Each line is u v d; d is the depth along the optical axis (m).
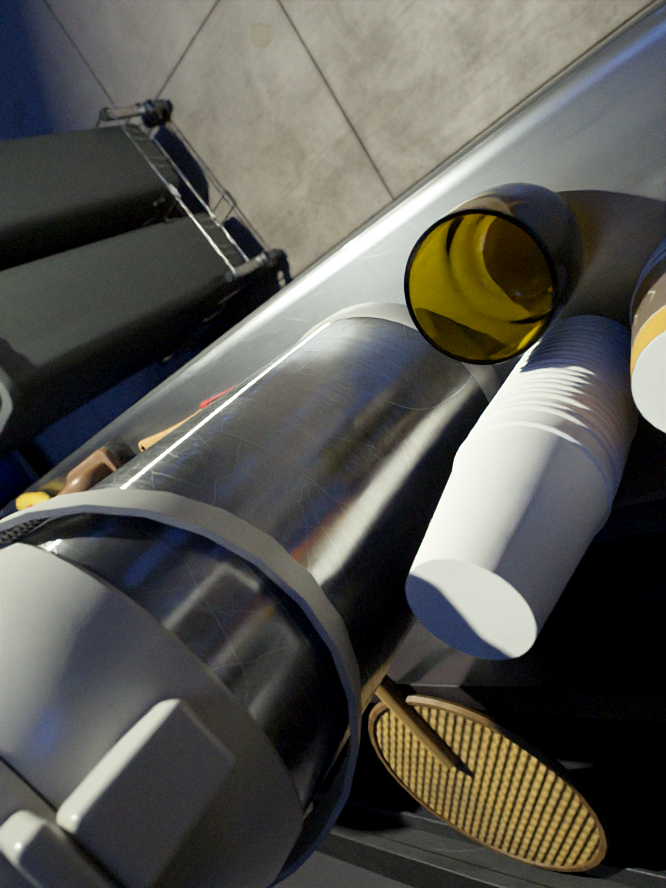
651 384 0.218
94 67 1.560
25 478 3.021
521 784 0.436
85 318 1.140
